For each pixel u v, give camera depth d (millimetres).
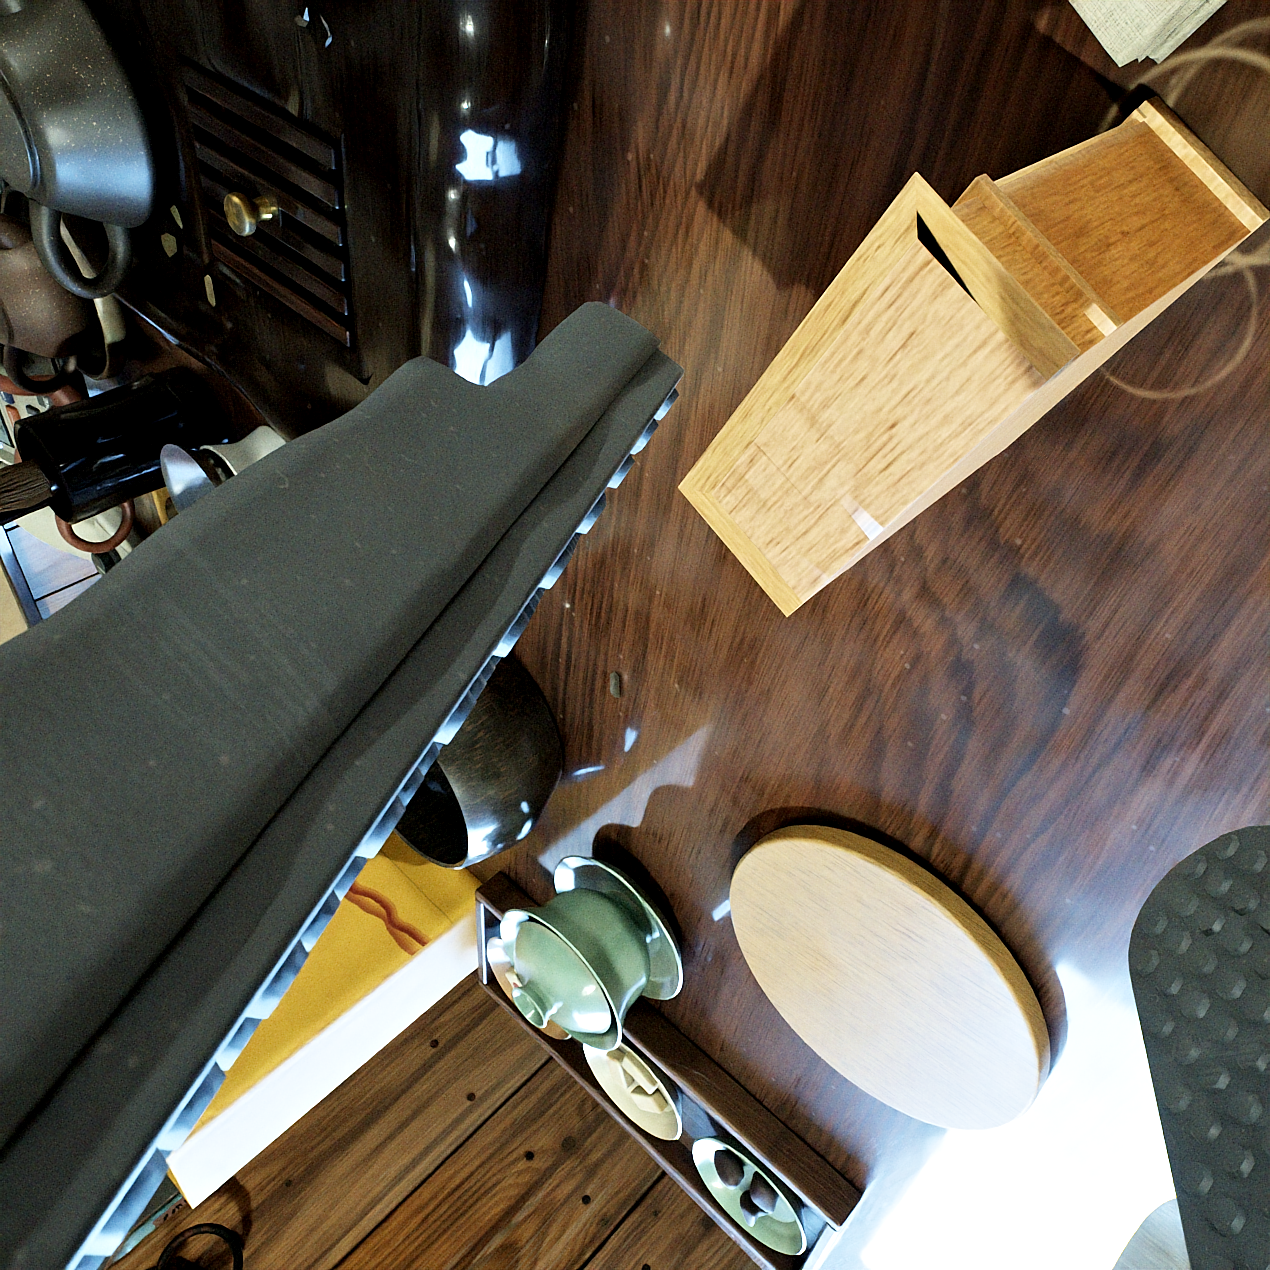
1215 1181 90
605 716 531
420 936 715
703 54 316
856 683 397
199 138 454
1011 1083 423
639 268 373
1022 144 266
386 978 694
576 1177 1379
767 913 487
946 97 273
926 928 414
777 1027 560
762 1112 608
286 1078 665
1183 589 292
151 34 437
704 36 313
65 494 651
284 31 377
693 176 339
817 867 444
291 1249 1268
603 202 370
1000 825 381
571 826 613
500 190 348
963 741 374
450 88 315
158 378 662
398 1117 1388
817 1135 586
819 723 422
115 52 449
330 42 361
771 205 324
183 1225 1265
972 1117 452
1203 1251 87
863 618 379
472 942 773
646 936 590
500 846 559
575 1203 1358
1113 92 246
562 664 535
